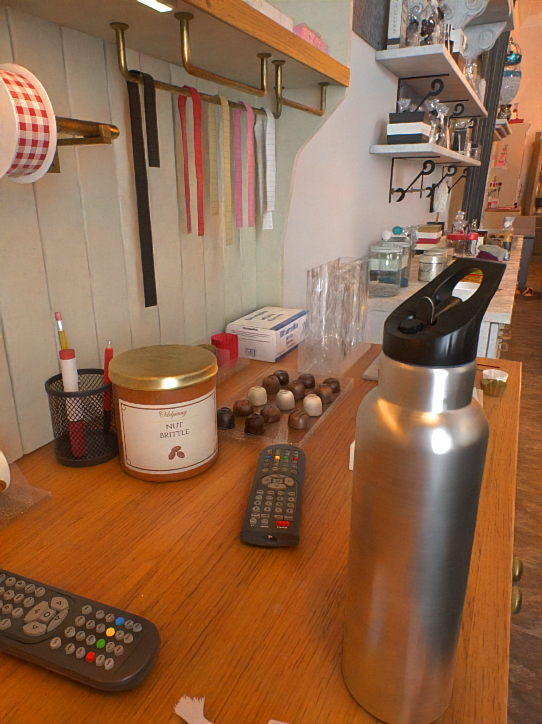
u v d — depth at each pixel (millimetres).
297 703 342
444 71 1950
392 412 275
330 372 934
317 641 387
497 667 367
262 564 464
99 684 341
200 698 340
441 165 3204
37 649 363
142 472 588
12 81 448
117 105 708
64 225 654
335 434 703
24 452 651
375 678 322
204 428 594
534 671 1403
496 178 7143
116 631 375
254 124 1053
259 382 888
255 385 874
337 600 424
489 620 406
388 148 1821
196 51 724
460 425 266
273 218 1100
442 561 286
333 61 871
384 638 310
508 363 980
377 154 1926
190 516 530
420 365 264
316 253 1522
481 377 909
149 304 737
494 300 1597
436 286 291
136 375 553
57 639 366
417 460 267
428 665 310
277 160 1059
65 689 352
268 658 373
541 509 2087
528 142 8595
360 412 296
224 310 1049
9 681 358
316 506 546
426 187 2985
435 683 317
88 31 633
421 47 1691
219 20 568
